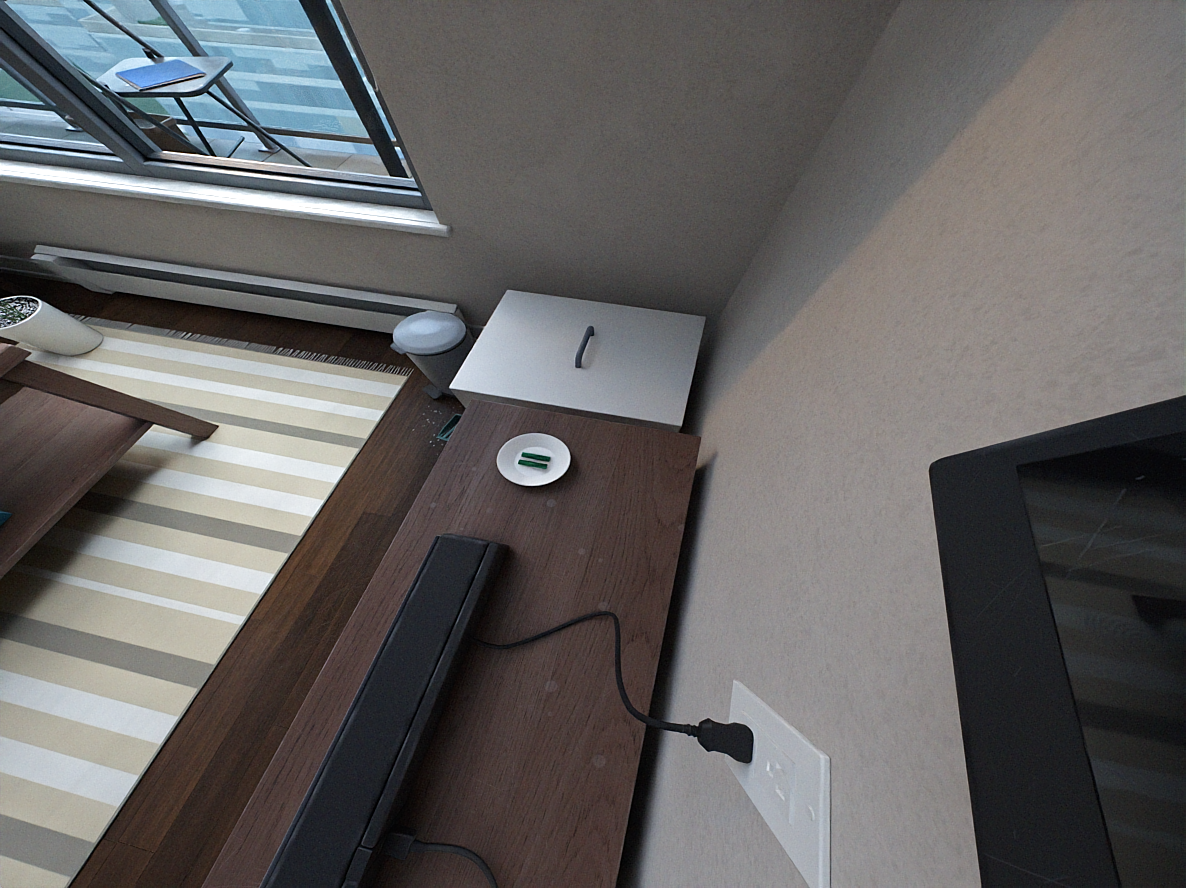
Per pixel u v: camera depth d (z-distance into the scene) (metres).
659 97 0.490
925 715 0.142
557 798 0.357
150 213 0.916
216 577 0.865
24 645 0.800
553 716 0.387
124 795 0.686
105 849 0.657
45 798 0.684
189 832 0.667
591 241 0.739
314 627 0.821
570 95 0.507
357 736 0.331
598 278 0.835
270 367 1.155
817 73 0.438
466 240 0.801
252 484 0.973
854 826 0.157
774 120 0.490
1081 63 0.161
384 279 0.993
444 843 0.342
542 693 0.396
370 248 0.885
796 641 0.232
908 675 0.154
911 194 0.257
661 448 0.533
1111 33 0.152
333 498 0.961
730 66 0.447
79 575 0.867
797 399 0.335
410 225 0.769
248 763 0.712
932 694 0.142
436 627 0.372
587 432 0.545
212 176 0.817
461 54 0.486
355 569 0.878
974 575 0.061
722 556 0.397
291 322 1.252
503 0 0.429
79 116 0.734
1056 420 0.129
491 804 0.355
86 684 0.767
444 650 0.363
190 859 0.651
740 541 0.363
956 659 0.060
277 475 0.985
